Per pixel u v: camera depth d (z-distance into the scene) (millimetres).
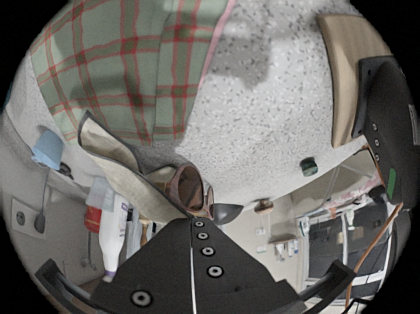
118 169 94
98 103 59
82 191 354
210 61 55
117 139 89
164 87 60
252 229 1591
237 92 74
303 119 87
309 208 1568
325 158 136
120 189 115
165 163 151
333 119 80
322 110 75
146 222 362
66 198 274
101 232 224
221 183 203
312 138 105
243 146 122
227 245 66
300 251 1456
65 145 110
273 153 130
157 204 102
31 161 107
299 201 1805
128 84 53
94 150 90
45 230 126
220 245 66
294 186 227
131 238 367
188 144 120
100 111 64
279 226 1686
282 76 60
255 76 63
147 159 143
